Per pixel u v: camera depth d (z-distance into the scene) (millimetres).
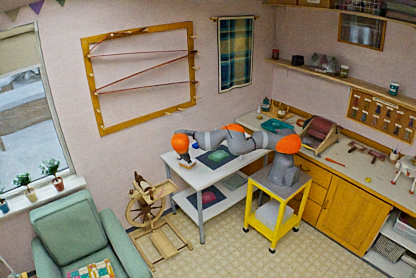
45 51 1395
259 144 1766
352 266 1926
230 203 2426
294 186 1946
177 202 2457
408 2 1438
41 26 1314
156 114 2112
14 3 1141
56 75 1504
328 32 2157
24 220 1671
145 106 2043
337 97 2324
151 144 2223
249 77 2657
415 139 1758
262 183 2002
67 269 1567
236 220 2579
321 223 2210
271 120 2636
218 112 2588
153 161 2307
